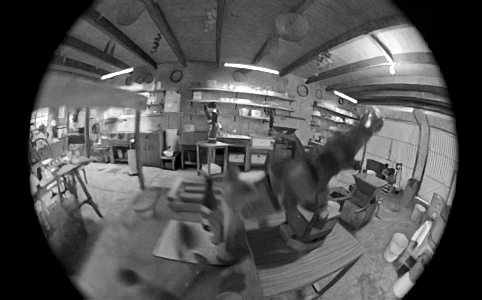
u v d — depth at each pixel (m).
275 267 0.392
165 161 2.979
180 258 0.301
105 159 2.655
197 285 0.235
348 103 3.984
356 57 1.518
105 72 2.030
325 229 0.460
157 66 2.792
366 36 0.728
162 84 2.983
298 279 0.323
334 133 4.208
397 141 2.482
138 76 2.699
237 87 3.164
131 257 0.245
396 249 0.483
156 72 2.850
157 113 2.968
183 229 0.417
